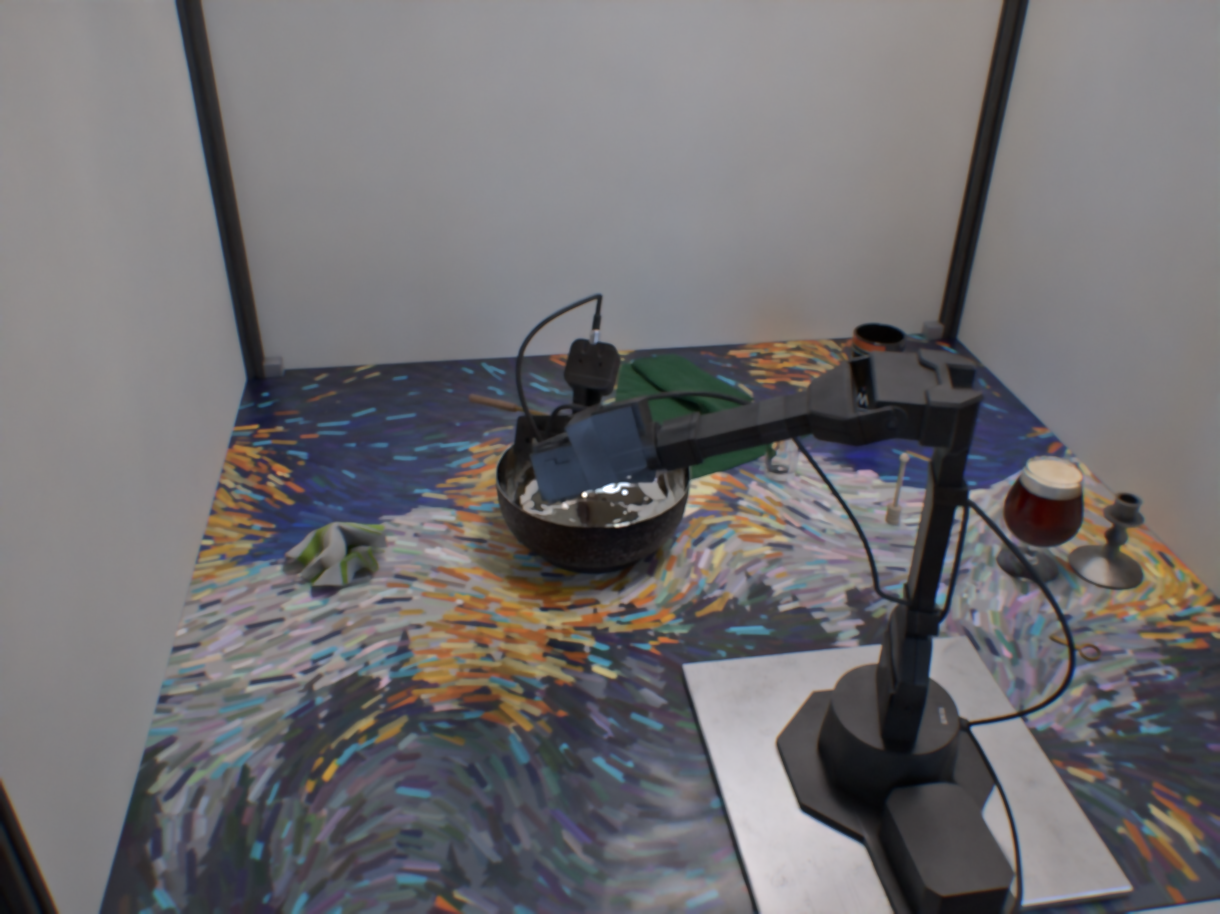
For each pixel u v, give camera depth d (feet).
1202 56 4.247
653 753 3.612
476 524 4.728
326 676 3.898
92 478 3.269
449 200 5.596
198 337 4.792
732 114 5.596
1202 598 4.375
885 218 6.062
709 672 3.893
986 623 4.217
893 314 6.411
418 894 3.133
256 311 5.751
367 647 4.035
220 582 4.350
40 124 3.048
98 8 3.670
